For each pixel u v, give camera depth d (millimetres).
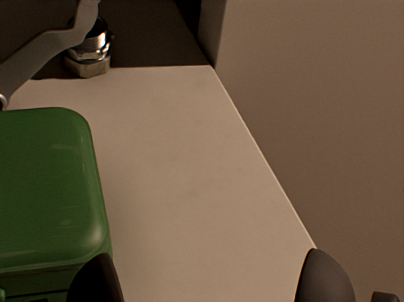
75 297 235
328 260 238
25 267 575
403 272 1285
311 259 235
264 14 791
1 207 595
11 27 815
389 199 1118
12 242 579
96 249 589
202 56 817
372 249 1195
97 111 761
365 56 893
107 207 698
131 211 698
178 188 717
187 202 709
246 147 752
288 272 677
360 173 1046
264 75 850
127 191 710
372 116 973
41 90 770
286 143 943
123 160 730
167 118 764
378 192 1095
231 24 783
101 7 845
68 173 619
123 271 663
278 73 856
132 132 750
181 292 656
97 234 592
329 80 897
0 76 717
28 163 621
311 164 990
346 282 238
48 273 582
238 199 716
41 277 583
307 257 236
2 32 810
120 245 677
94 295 230
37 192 606
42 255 577
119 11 844
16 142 632
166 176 724
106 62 782
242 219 704
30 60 713
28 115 649
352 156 1013
